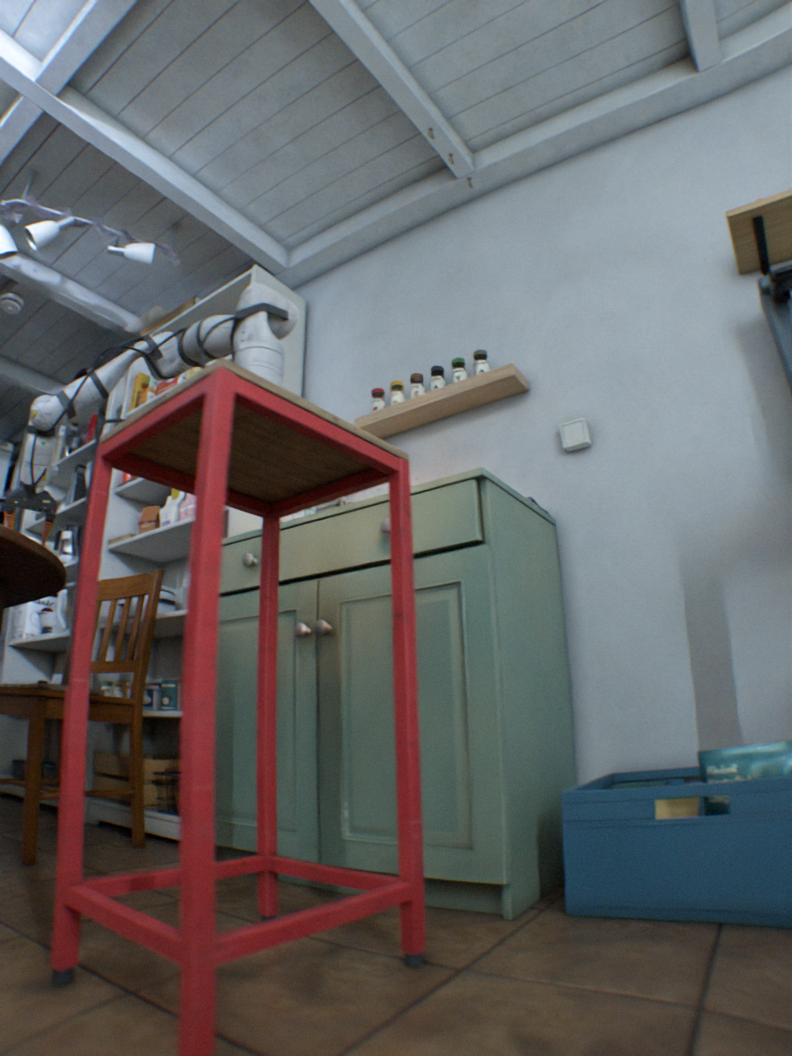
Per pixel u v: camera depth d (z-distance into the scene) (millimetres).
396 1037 586
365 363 2193
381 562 1367
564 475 1639
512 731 1132
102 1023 608
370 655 1299
